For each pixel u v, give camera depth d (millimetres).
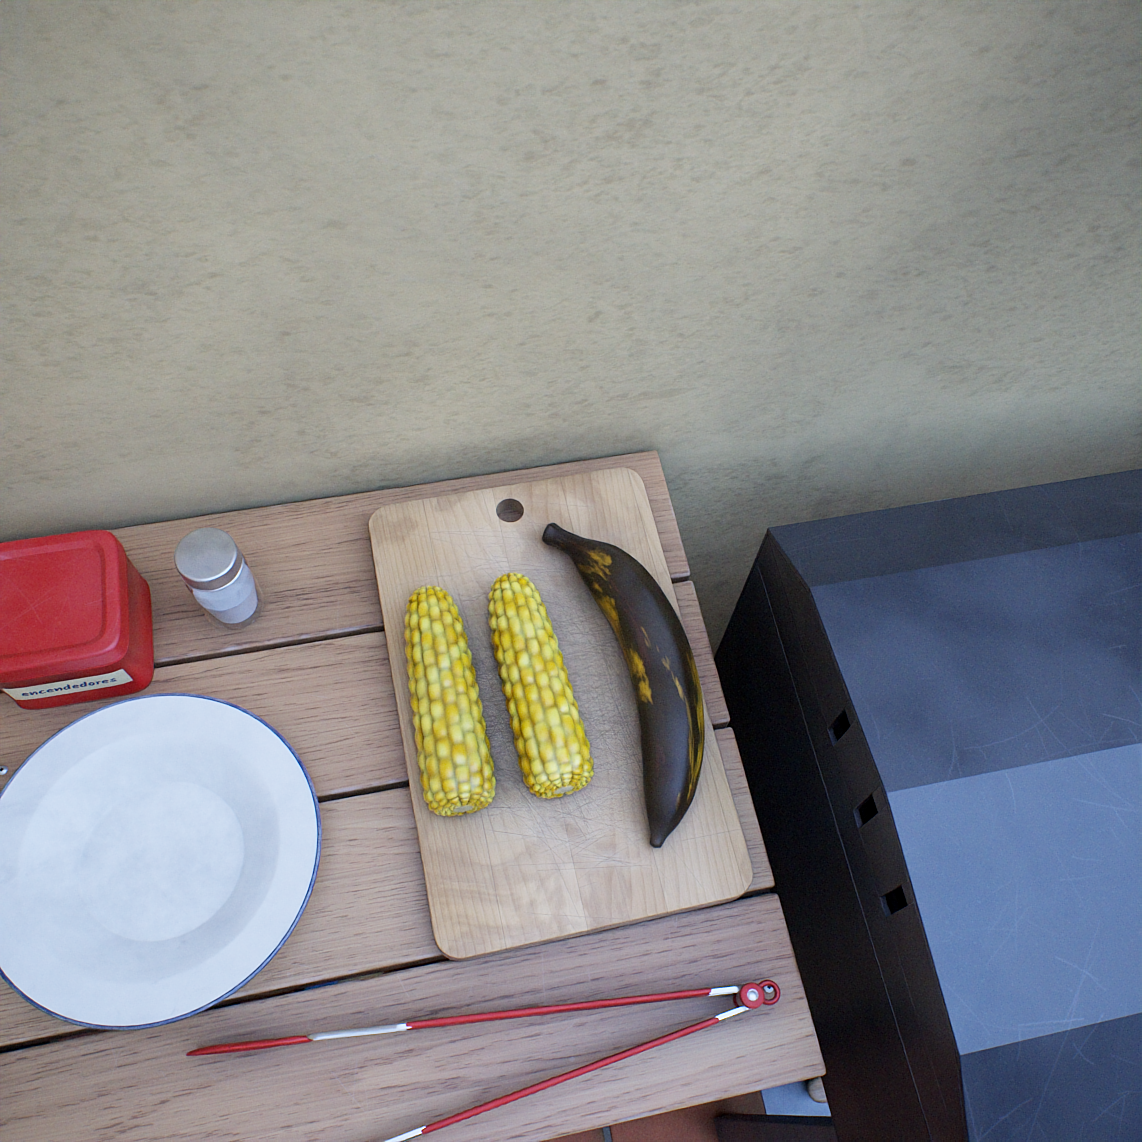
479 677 791
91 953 693
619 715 785
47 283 618
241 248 624
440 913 719
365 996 711
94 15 484
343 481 864
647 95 586
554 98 575
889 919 664
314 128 561
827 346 833
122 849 737
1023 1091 602
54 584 743
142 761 750
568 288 713
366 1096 686
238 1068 688
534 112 581
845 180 675
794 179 666
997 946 613
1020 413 993
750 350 817
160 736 748
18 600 737
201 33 502
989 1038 597
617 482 868
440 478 889
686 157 631
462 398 797
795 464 992
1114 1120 613
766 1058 709
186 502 845
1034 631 698
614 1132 1407
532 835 744
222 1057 690
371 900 737
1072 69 632
